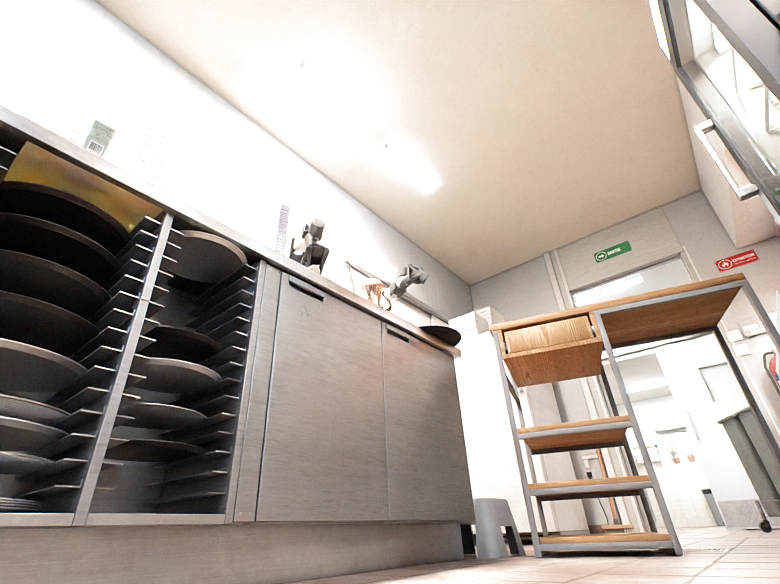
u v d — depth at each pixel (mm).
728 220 2959
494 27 2269
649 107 2738
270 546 1035
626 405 1621
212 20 2191
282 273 1310
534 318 1937
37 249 921
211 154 2318
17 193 891
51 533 733
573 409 3458
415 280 2149
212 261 1208
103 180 1021
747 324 2899
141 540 832
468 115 2745
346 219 3179
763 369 2766
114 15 2154
